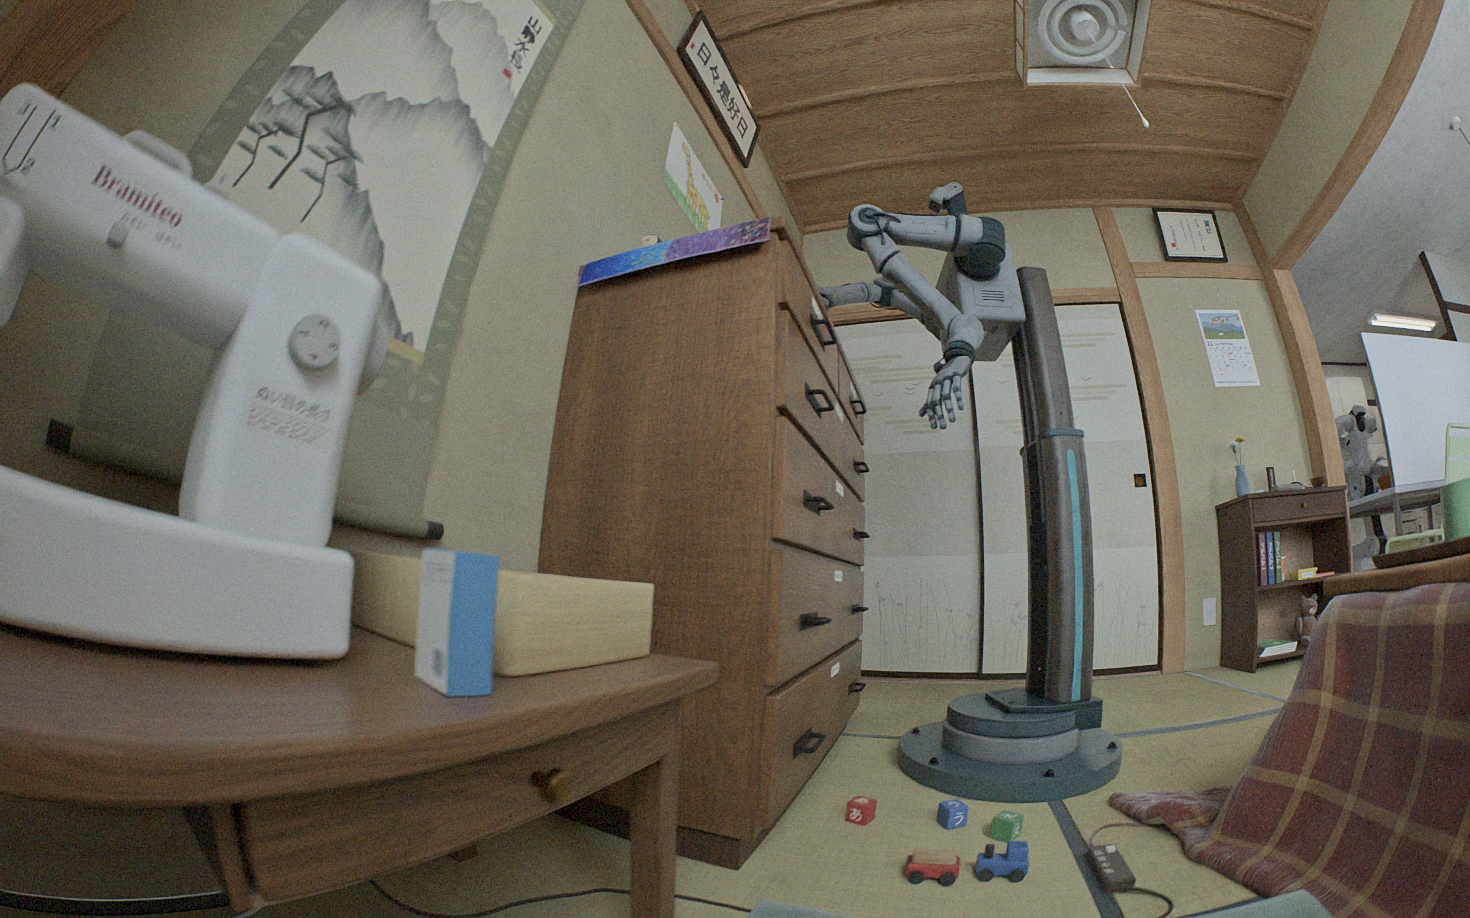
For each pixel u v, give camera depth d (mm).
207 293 188
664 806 423
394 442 560
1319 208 1091
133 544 129
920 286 1022
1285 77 929
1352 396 2502
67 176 75
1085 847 522
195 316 191
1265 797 332
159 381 277
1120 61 1126
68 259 98
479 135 666
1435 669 139
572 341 897
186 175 174
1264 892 234
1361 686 259
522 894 453
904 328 2476
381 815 166
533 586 348
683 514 728
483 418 719
